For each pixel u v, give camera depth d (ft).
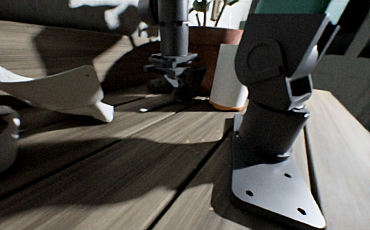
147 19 0.992
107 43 1.083
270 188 0.437
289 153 0.553
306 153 0.724
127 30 1.264
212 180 0.495
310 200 0.412
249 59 0.475
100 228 0.342
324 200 0.460
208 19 2.224
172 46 0.892
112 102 1.020
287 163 0.544
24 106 0.838
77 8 0.946
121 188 0.438
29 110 0.818
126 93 1.215
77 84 0.441
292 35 0.392
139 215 0.374
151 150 0.603
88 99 0.524
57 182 0.438
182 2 0.789
